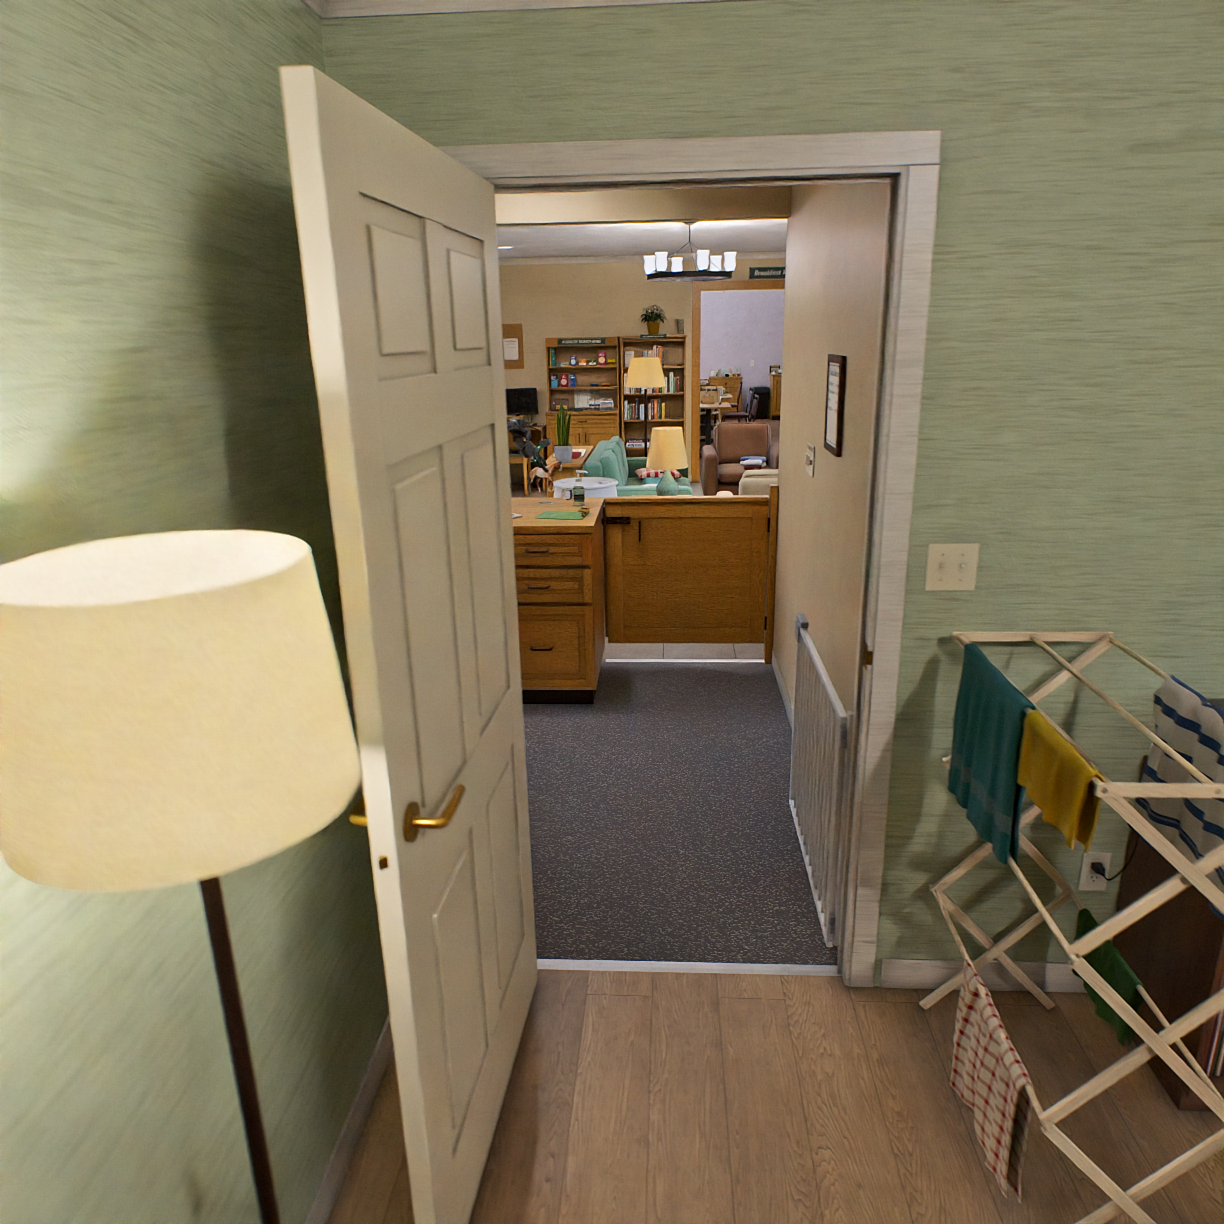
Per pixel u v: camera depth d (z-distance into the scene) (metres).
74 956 1.067
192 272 1.333
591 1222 1.819
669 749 3.882
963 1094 1.979
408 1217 1.837
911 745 2.235
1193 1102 2.042
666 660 4.930
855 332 2.688
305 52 1.749
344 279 1.141
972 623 2.131
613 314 10.295
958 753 2.022
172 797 0.790
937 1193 1.865
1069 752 1.480
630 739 3.985
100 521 1.117
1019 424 1.987
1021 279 1.898
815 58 1.797
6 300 0.959
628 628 4.844
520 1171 1.933
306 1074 1.748
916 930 2.396
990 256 1.888
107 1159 1.129
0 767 0.805
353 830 2.009
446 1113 1.641
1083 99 1.791
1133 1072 2.157
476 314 1.774
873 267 2.450
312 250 1.105
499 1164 1.951
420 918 1.478
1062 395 1.964
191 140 1.331
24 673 0.760
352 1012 2.001
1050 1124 1.587
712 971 2.525
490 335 1.877
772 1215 1.826
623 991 2.457
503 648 2.068
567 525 4.030
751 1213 1.831
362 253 1.198
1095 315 1.911
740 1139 1.999
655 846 3.149
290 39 1.680
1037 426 1.987
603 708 4.322
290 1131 1.674
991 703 1.826
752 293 18.110
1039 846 2.300
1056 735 1.538
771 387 18.241
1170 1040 1.527
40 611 0.744
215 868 0.816
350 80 1.857
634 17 1.793
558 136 1.866
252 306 1.525
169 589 1.041
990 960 2.310
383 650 1.295
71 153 1.064
